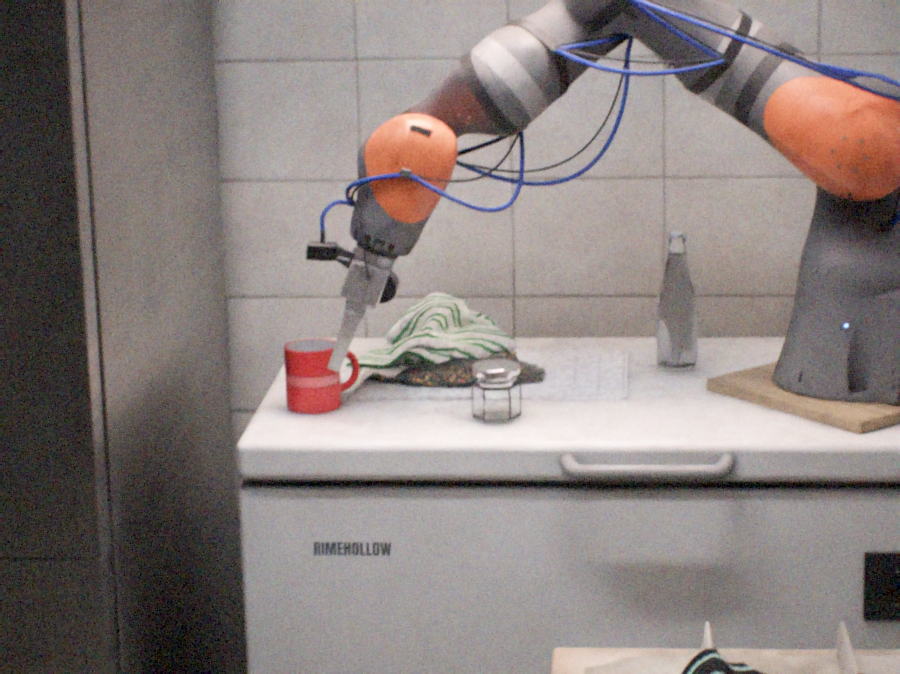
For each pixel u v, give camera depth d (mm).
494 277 3941
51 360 3021
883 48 3796
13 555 3093
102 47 3080
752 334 3931
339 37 3861
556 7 3448
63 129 2944
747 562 3301
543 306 3947
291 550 3350
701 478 3211
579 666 2382
